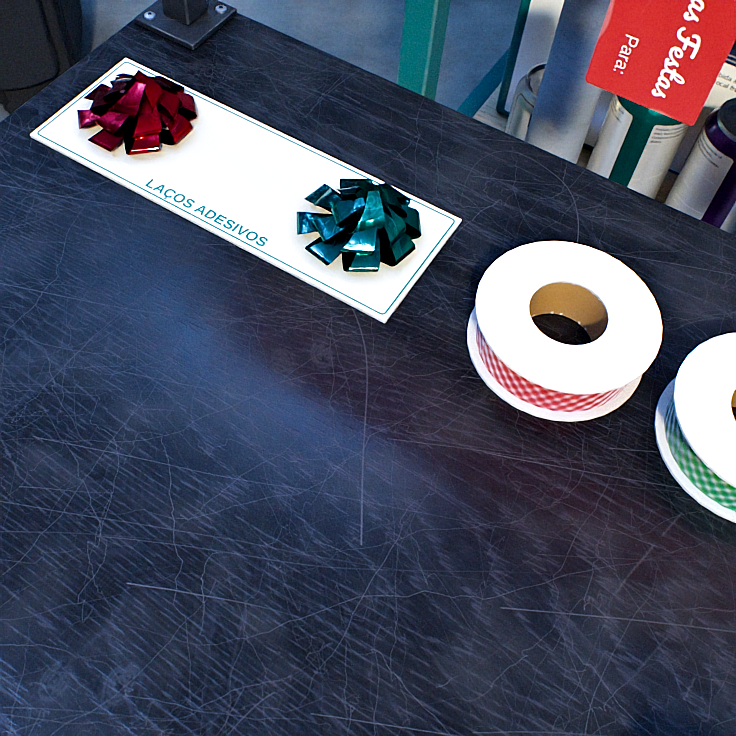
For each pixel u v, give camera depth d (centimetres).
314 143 47.0
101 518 34.6
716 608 34.2
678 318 42.0
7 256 41.5
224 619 32.7
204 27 51.2
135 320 39.9
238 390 38.3
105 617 32.5
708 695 32.3
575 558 34.9
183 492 35.4
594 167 74.4
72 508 34.8
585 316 40.8
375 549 34.6
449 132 48.2
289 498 35.6
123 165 44.9
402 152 47.1
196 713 30.9
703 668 32.9
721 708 32.1
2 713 30.5
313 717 31.0
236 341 39.7
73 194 43.9
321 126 47.8
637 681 32.4
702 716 31.9
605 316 39.1
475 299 38.9
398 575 34.1
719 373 37.3
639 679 32.5
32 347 38.8
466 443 37.5
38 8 134.3
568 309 41.2
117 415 37.2
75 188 44.2
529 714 31.6
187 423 37.2
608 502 36.4
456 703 31.6
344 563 34.2
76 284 40.9
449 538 35.1
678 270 43.7
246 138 46.6
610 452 37.7
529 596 34.0
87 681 31.2
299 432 37.3
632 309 38.9
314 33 171.1
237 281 41.6
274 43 51.4
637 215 45.6
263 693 31.4
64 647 31.8
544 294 40.2
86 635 32.1
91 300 40.4
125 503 35.0
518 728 31.3
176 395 37.9
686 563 35.1
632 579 34.6
